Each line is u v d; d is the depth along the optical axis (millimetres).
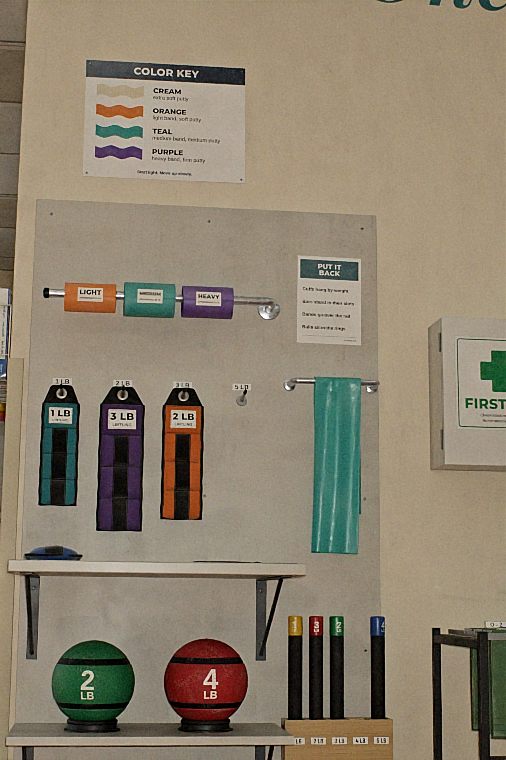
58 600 2926
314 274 3162
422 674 3026
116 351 3057
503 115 3339
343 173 3245
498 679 2643
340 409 3016
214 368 3082
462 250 3249
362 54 3317
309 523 3040
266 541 3018
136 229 3122
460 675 3038
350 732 2870
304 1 3324
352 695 2975
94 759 2869
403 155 3278
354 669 2988
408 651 3032
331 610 3007
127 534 2976
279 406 3085
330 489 2979
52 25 3215
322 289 3157
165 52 3243
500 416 3036
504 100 3348
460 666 3042
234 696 2712
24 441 3004
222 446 3047
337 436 3002
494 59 3367
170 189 3174
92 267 3088
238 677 2724
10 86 5057
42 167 3139
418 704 3011
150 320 3083
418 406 3153
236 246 3149
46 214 3098
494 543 3112
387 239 3227
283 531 3028
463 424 3020
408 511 3098
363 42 3324
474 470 3126
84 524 2967
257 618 2976
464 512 3117
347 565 3033
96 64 3209
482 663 2578
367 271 3183
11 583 2934
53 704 2880
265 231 3166
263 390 3088
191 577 2895
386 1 3356
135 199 3156
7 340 3051
